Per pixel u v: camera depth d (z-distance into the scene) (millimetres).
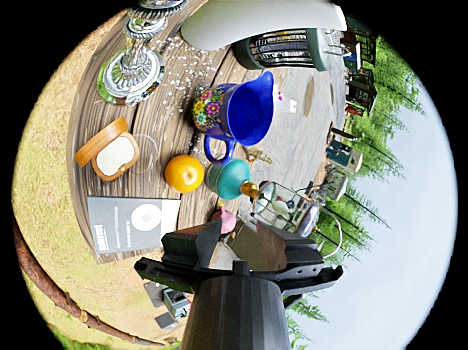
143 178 191
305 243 79
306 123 1963
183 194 276
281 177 2269
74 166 81
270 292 53
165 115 160
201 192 312
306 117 1845
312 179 5210
